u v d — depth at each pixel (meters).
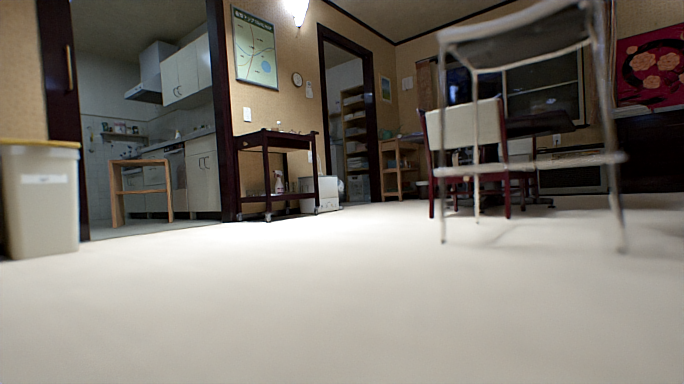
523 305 0.564
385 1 3.833
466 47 1.181
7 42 1.696
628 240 1.042
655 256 0.835
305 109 3.374
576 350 0.413
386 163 4.636
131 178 4.196
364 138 5.393
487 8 4.133
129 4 3.613
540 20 1.029
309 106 3.424
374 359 0.417
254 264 1.023
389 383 0.365
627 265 0.769
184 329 0.554
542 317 0.513
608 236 1.123
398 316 0.547
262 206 2.888
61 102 1.838
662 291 0.597
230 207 2.629
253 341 0.490
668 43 3.174
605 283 0.653
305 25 3.430
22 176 1.434
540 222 1.554
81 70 4.622
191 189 3.256
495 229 1.423
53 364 0.468
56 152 1.522
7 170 1.408
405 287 0.698
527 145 2.891
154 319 0.611
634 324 0.475
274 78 3.043
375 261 0.957
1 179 1.454
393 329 0.500
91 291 0.840
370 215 2.502
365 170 5.337
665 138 2.971
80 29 4.077
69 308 0.715
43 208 1.485
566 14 0.996
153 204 3.826
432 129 1.949
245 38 2.808
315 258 1.053
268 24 3.016
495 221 1.689
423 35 4.670
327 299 0.654
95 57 4.756
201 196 3.143
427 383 0.361
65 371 0.446
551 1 0.966
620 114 3.127
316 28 3.566
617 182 0.890
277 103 3.078
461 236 1.296
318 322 0.544
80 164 1.931
